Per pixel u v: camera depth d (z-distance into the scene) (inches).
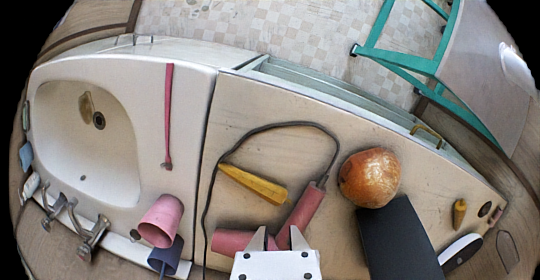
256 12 30.94
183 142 12.84
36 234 12.30
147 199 15.90
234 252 15.11
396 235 12.44
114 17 22.21
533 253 7.35
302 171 13.84
